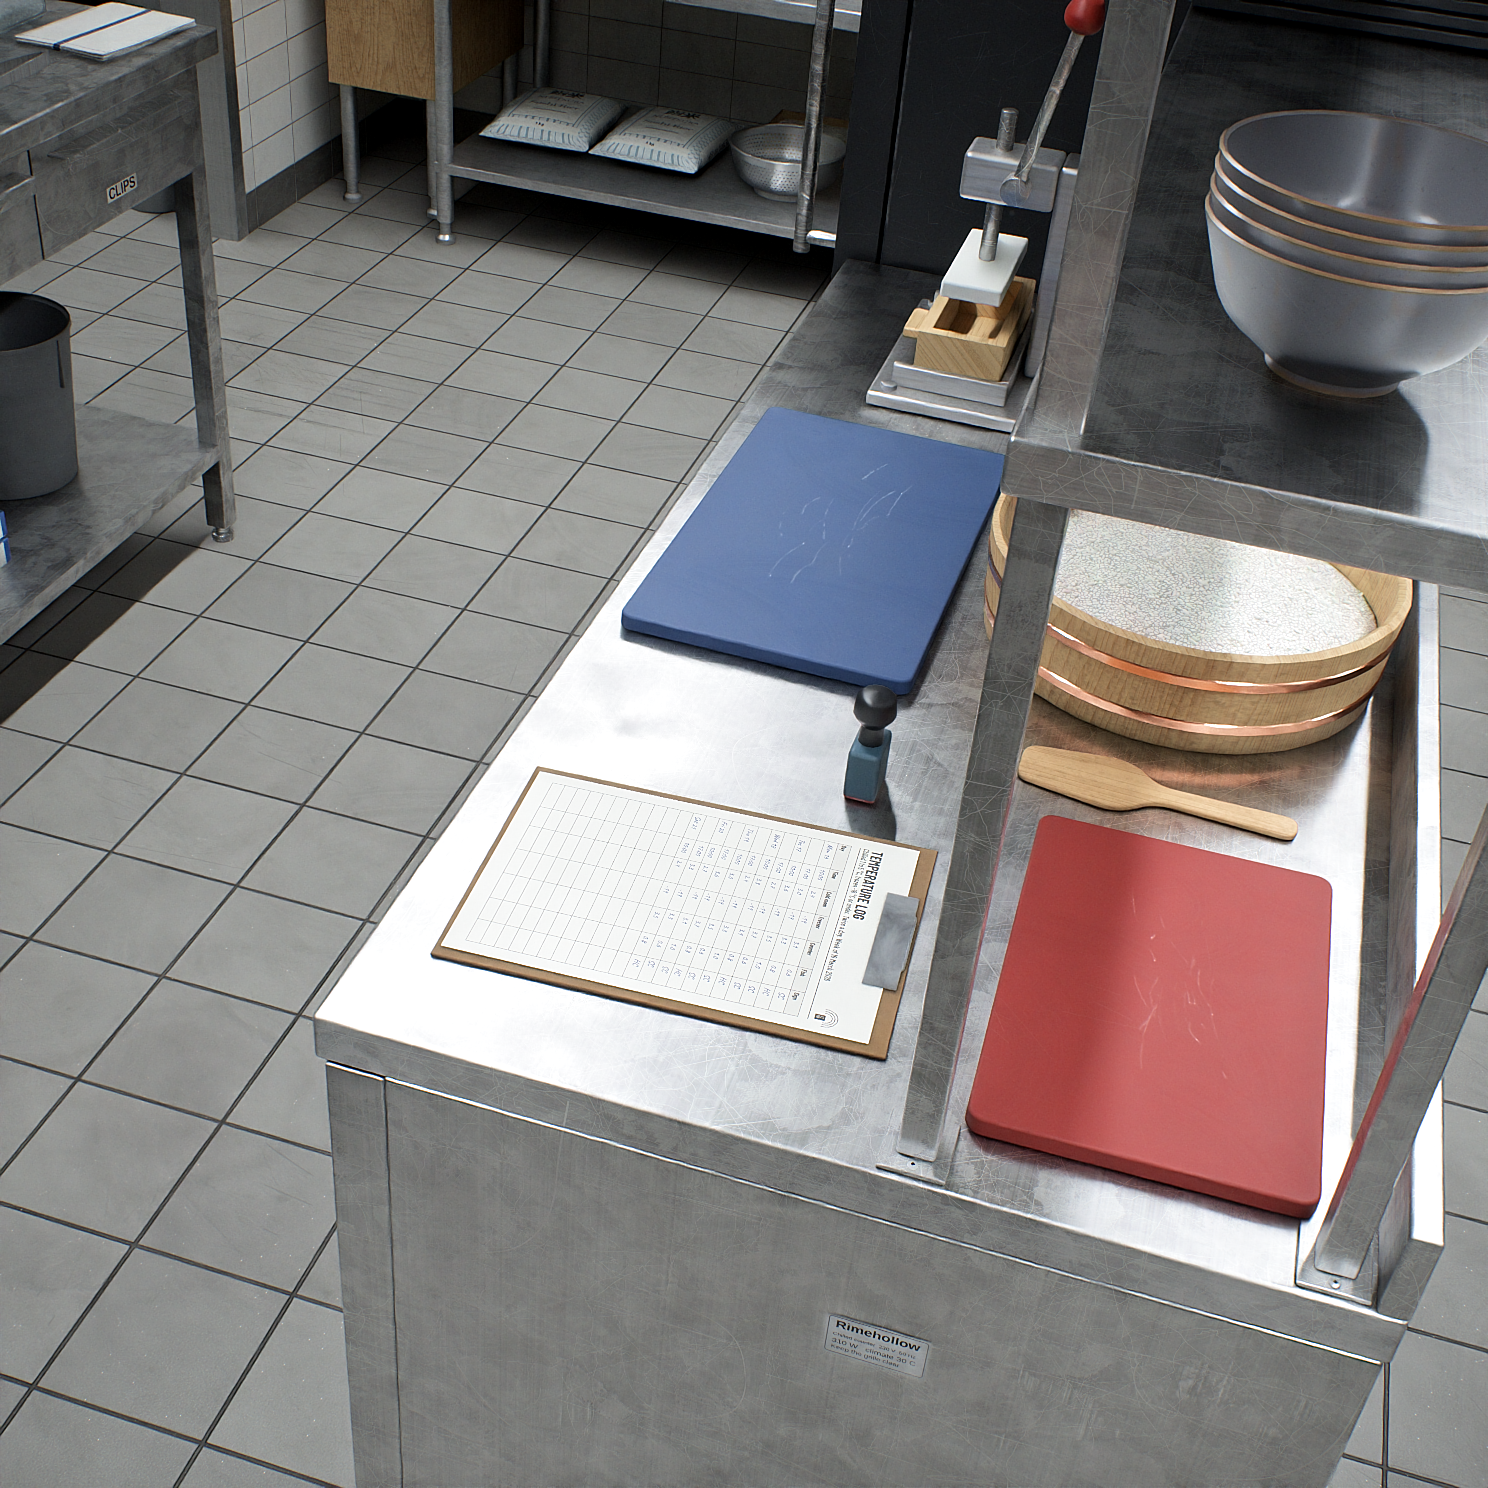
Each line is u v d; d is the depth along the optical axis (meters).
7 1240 2.155
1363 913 1.395
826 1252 1.209
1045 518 0.899
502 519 3.567
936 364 2.018
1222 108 1.298
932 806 1.460
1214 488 0.847
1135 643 1.499
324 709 3.032
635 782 1.456
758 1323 1.269
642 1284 1.283
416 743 2.978
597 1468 1.421
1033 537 0.907
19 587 2.887
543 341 4.223
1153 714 1.532
